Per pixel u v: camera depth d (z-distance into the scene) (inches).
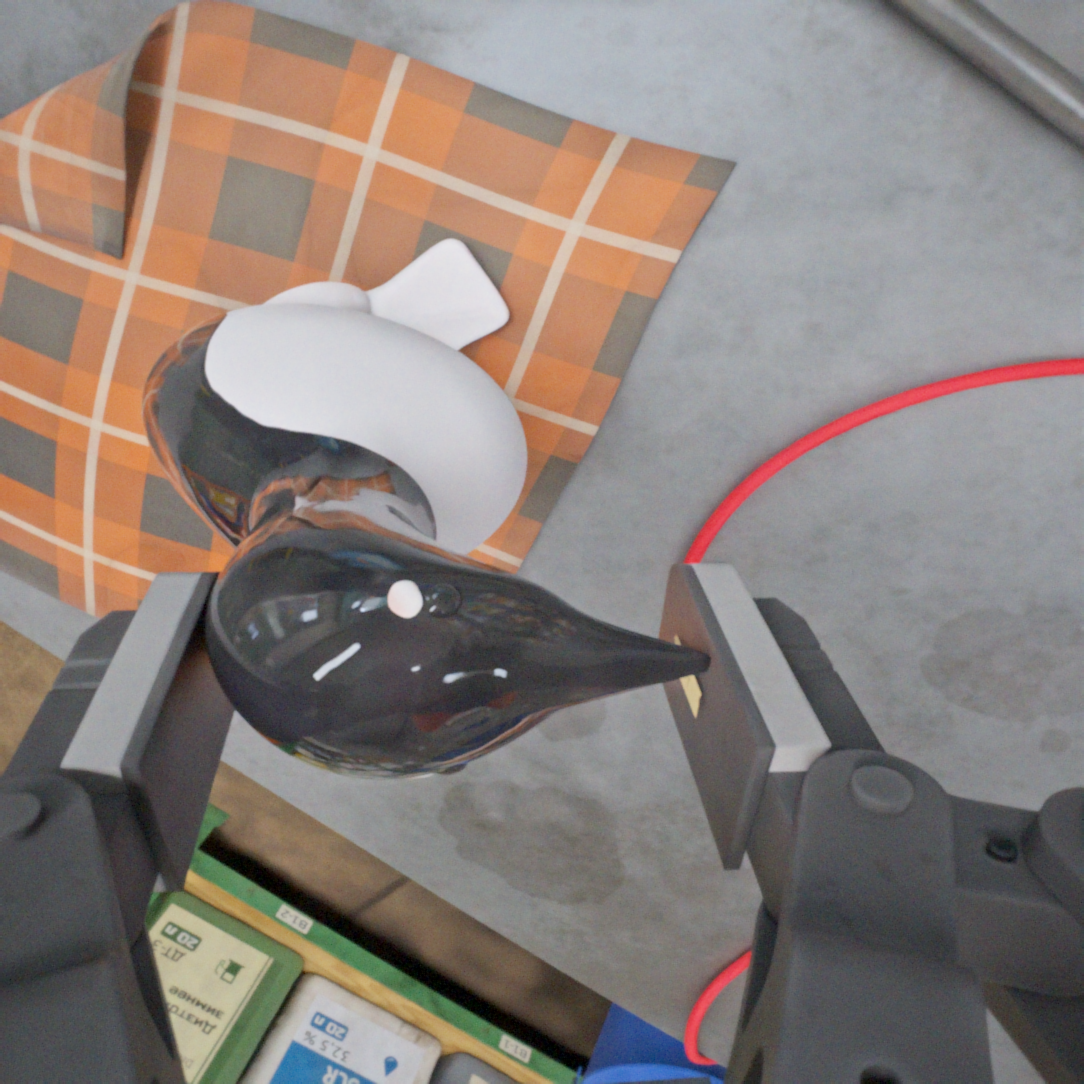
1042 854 2.97
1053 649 8.93
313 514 4.03
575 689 3.75
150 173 8.50
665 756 10.65
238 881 61.39
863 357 7.97
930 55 6.76
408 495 4.77
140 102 8.14
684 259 7.89
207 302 9.04
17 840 2.83
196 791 3.91
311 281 8.69
